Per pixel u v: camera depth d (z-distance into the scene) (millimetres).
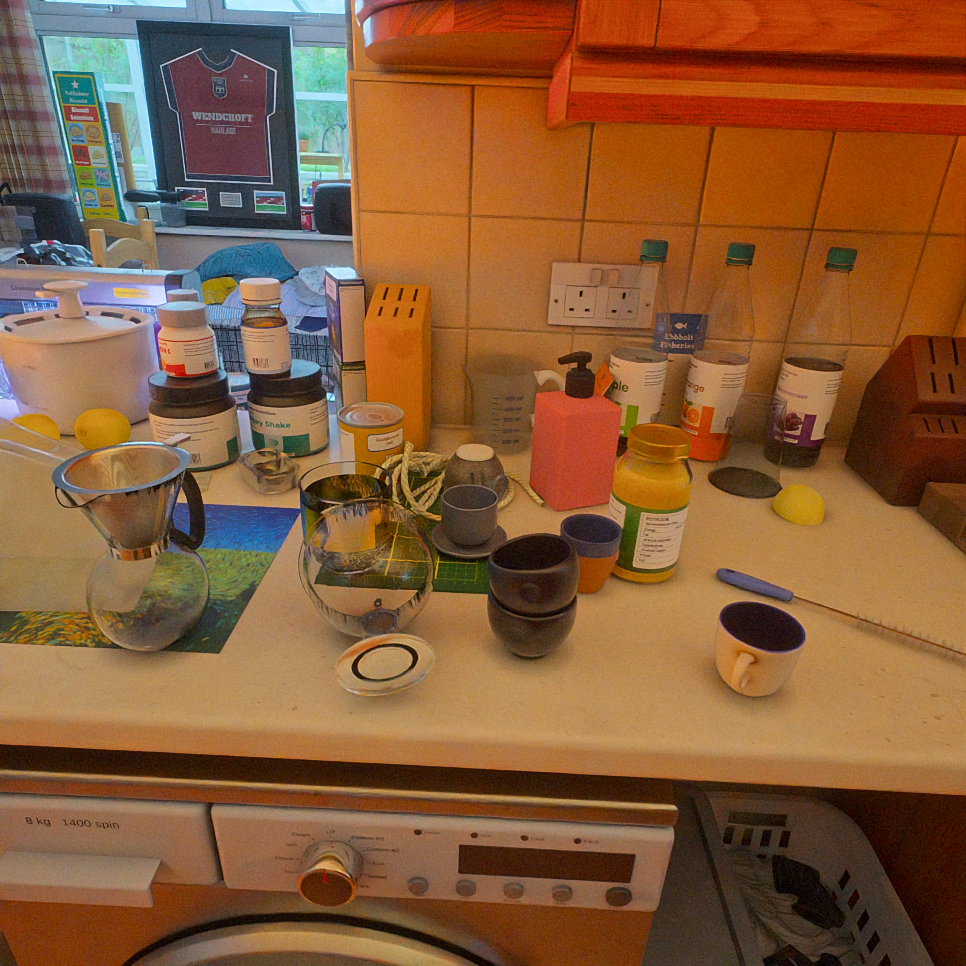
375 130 881
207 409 860
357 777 545
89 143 3274
